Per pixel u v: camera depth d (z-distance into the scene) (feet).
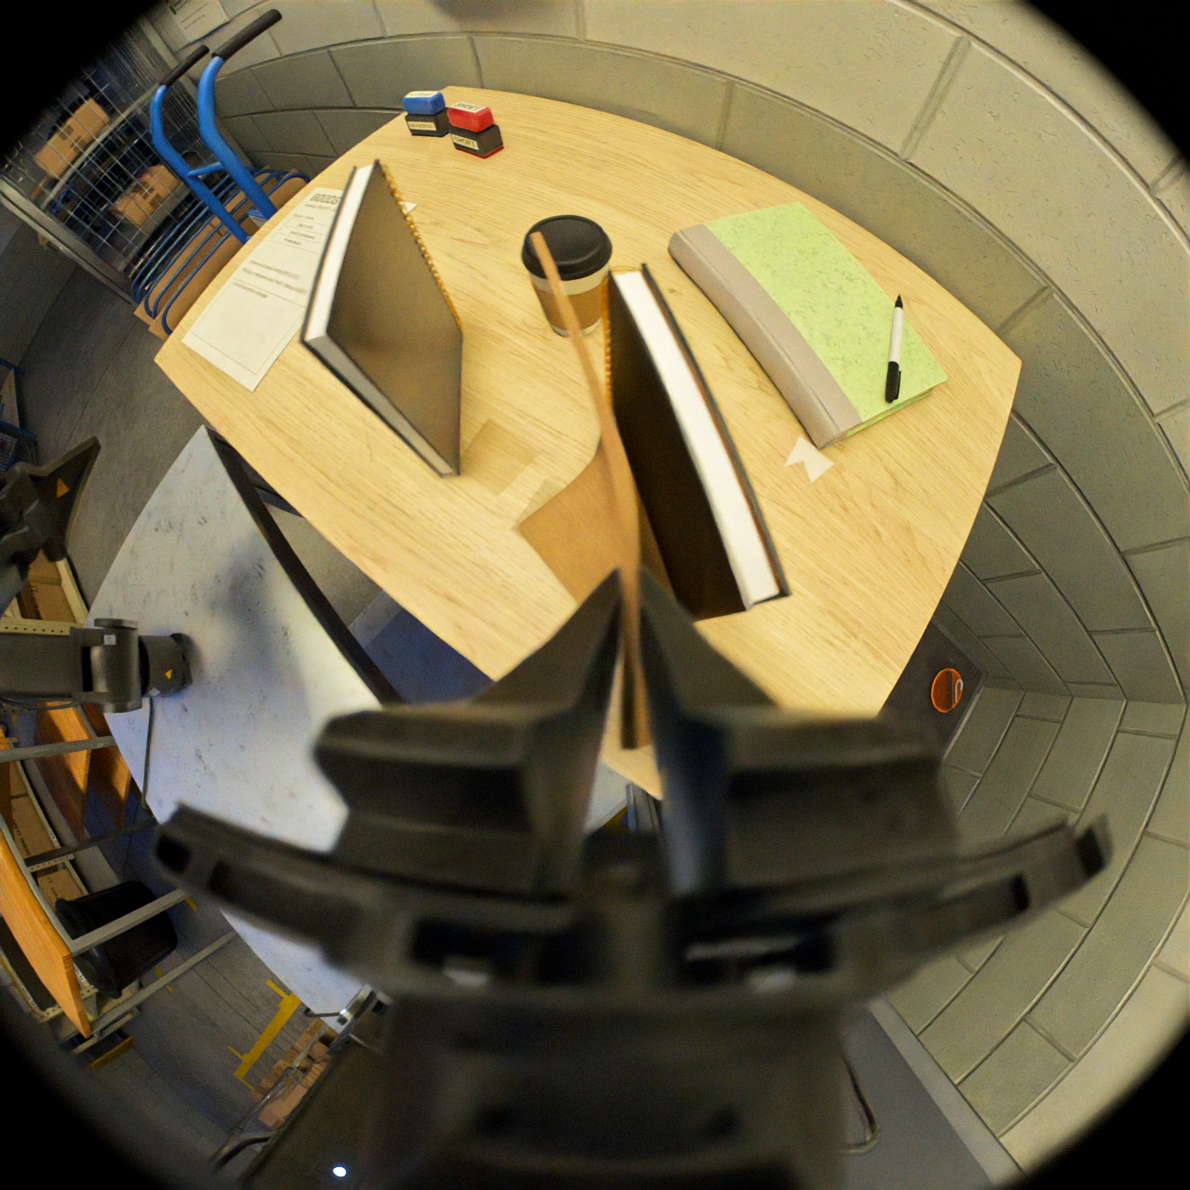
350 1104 0.496
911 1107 1.480
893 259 1.282
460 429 1.273
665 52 0.962
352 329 0.637
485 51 1.195
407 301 0.856
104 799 3.372
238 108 1.893
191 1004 3.888
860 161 1.038
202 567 1.271
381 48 1.218
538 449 1.259
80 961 2.099
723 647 1.200
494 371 1.285
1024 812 2.502
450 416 1.182
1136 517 1.186
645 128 1.373
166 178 2.291
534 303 1.300
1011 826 2.549
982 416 1.222
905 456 1.221
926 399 1.233
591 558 1.212
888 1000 2.356
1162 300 0.454
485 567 1.239
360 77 1.500
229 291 1.380
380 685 1.317
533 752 0.182
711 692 0.251
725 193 1.323
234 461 1.432
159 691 1.113
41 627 3.133
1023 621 2.620
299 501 1.279
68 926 2.246
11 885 0.934
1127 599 1.525
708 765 0.197
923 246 1.196
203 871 0.181
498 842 0.192
